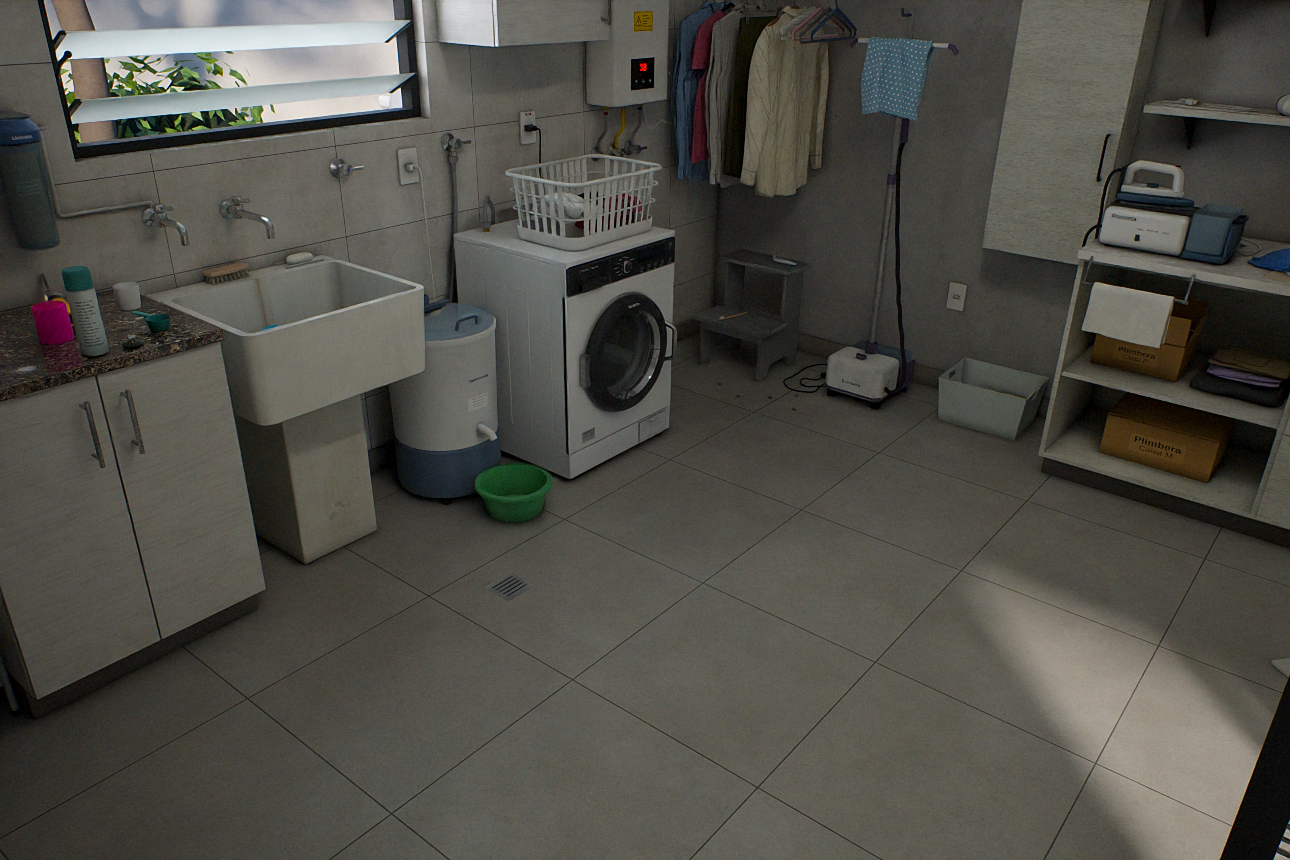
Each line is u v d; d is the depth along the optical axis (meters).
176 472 2.498
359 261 3.382
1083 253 3.342
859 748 2.429
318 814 2.209
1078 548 3.295
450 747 2.405
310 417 2.965
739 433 4.055
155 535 2.502
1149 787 2.331
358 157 3.262
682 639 2.808
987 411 4.058
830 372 4.361
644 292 3.644
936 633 2.857
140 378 2.355
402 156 3.386
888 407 4.326
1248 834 1.654
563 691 2.598
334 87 3.188
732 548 3.253
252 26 2.862
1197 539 3.363
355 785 2.289
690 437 4.012
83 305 2.227
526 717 2.506
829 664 2.720
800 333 4.914
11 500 2.203
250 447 3.082
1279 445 3.192
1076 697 2.616
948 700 2.596
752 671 2.687
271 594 2.967
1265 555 3.278
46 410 2.207
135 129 6.914
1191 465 3.520
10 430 2.160
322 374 2.750
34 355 2.283
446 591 2.999
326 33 3.120
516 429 3.719
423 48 3.351
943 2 3.958
